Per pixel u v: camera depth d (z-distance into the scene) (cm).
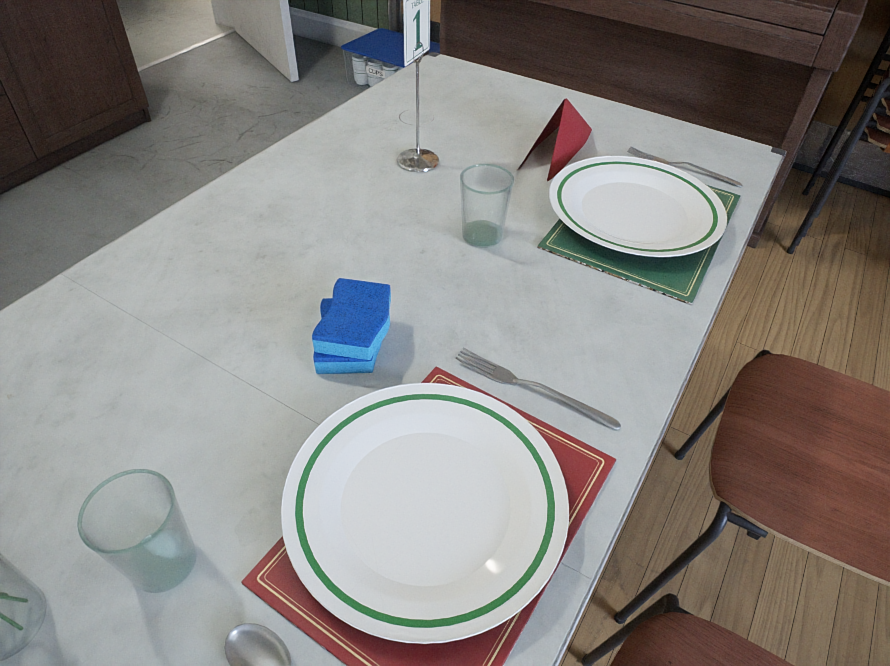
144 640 48.6
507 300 78.2
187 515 56.4
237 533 55.3
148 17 353.6
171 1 373.9
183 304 76.2
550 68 234.7
